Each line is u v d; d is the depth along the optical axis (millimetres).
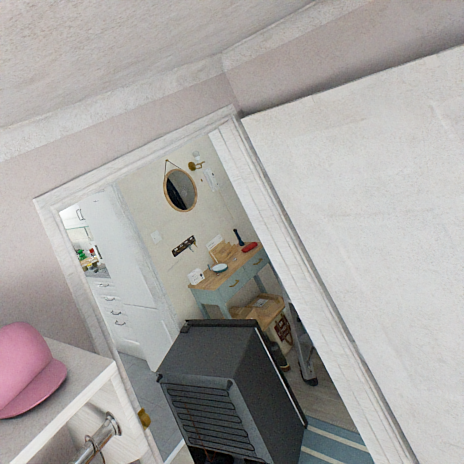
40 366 809
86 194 1246
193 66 1602
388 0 1317
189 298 3291
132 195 3278
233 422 2380
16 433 703
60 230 1154
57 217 1157
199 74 1666
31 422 712
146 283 3236
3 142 1119
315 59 1505
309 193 1515
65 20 451
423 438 1524
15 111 891
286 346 3401
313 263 1718
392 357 1503
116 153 1353
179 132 1513
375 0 1339
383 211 1359
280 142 1532
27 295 1069
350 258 1494
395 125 1260
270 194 1690
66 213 4791
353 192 1405
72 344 1099
